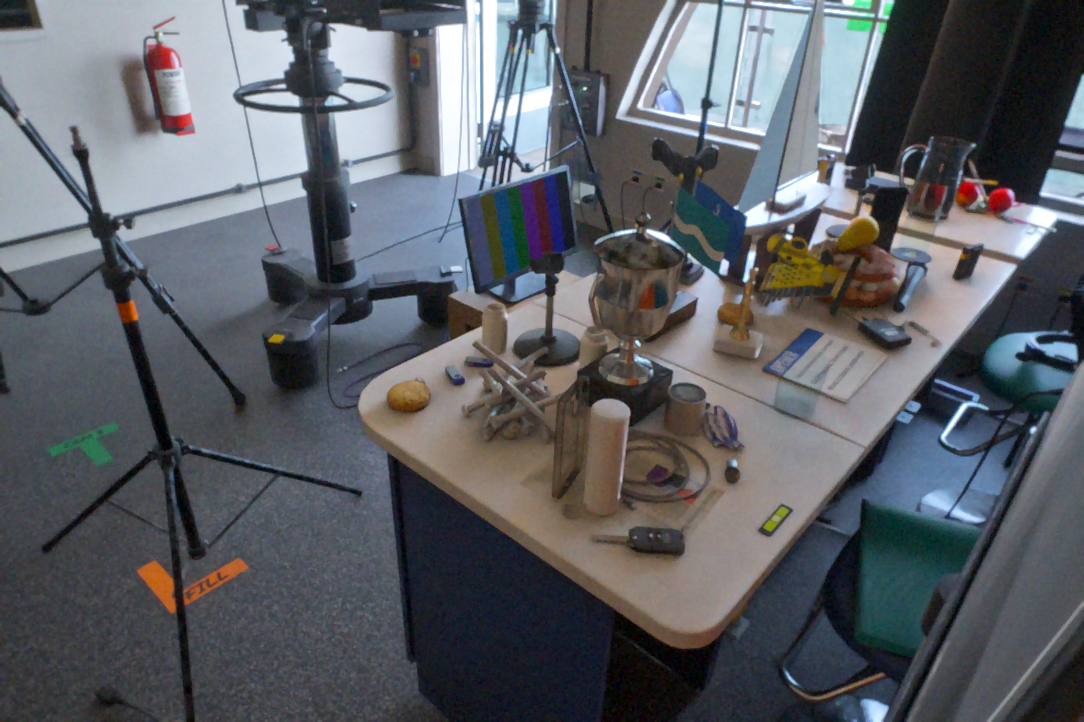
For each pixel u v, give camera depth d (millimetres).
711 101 2856
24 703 1522
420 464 1065
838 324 1473
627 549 926
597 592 889
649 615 840
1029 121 2453
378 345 2840
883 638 1053
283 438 2321
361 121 4426
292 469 2193
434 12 1978
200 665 1614
